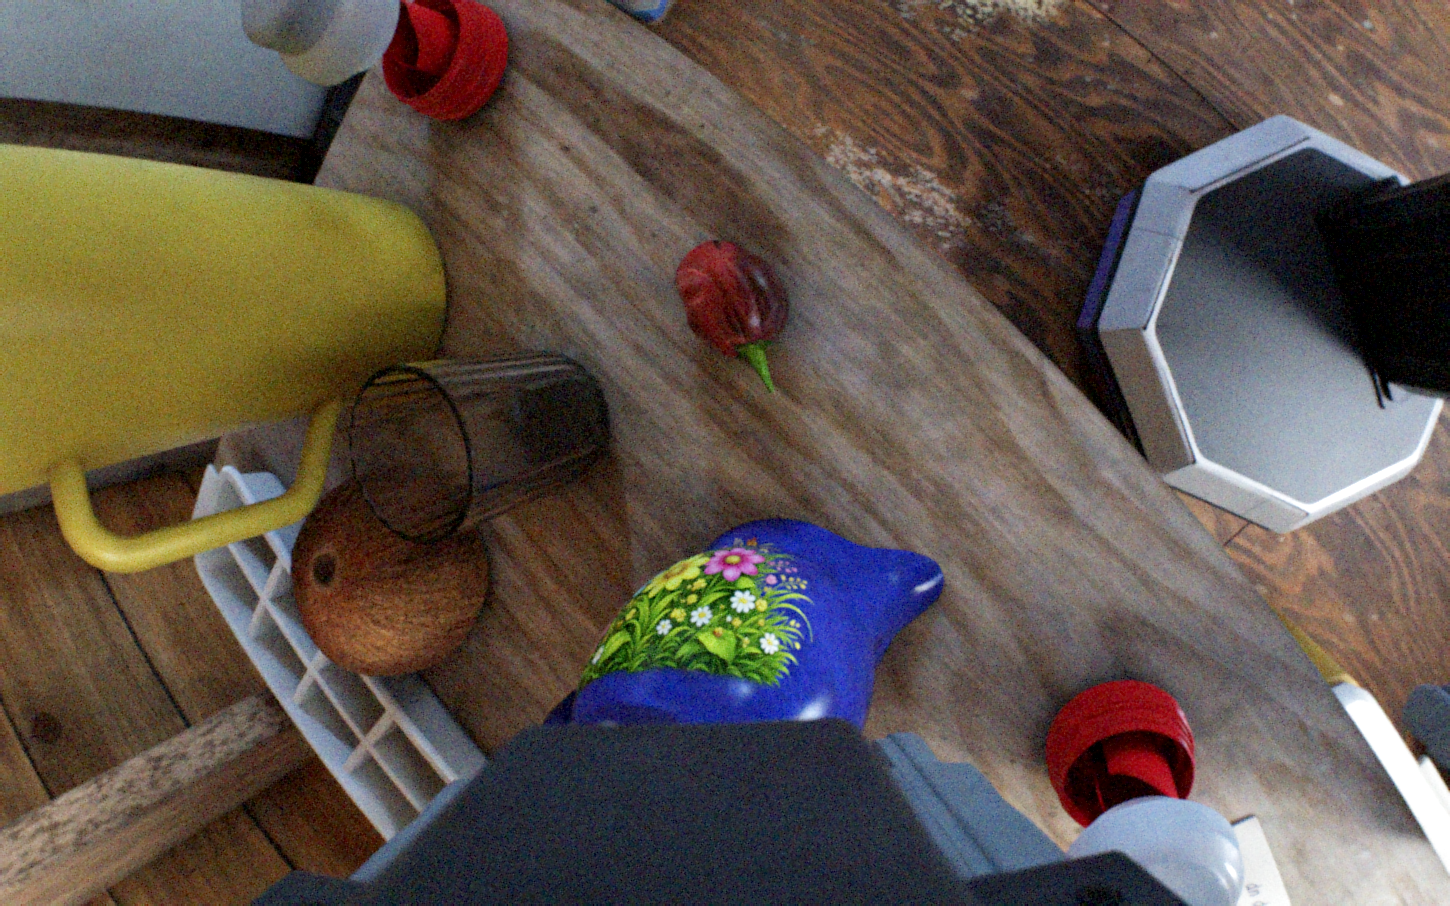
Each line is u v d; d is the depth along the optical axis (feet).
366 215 0.918
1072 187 2.819
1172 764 0.705
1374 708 1.634
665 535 0.992
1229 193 1.924
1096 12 2.570
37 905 0.874
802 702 0.596
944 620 0.855
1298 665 0.672
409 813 1.356
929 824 0.297
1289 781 0.692
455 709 1.269
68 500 0.543
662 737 0.167
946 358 0.792
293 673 1.395
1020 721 0.838
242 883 1.453
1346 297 1.807
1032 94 2.791
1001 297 3.061
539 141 0.945
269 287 0.726
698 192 0.869
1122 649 0.767
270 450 1.356
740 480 0.929
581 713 0.617
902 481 0.843
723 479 0.939
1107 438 0.733
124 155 3.189
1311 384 1.923
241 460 1.418
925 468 0.829
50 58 1.985
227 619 1.368
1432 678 2.382
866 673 0.700
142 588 1.854
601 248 0.940
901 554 0.852
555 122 0.928
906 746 0.407
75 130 2.777
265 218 0.732
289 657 1.413
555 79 0.914
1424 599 2.376
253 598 1.441
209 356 0.667
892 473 0.846
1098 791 0.700
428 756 1.140
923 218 3.127
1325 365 1.888
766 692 0.583
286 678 1.374
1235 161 1.923
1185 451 2.183
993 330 0.764
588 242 0.946
